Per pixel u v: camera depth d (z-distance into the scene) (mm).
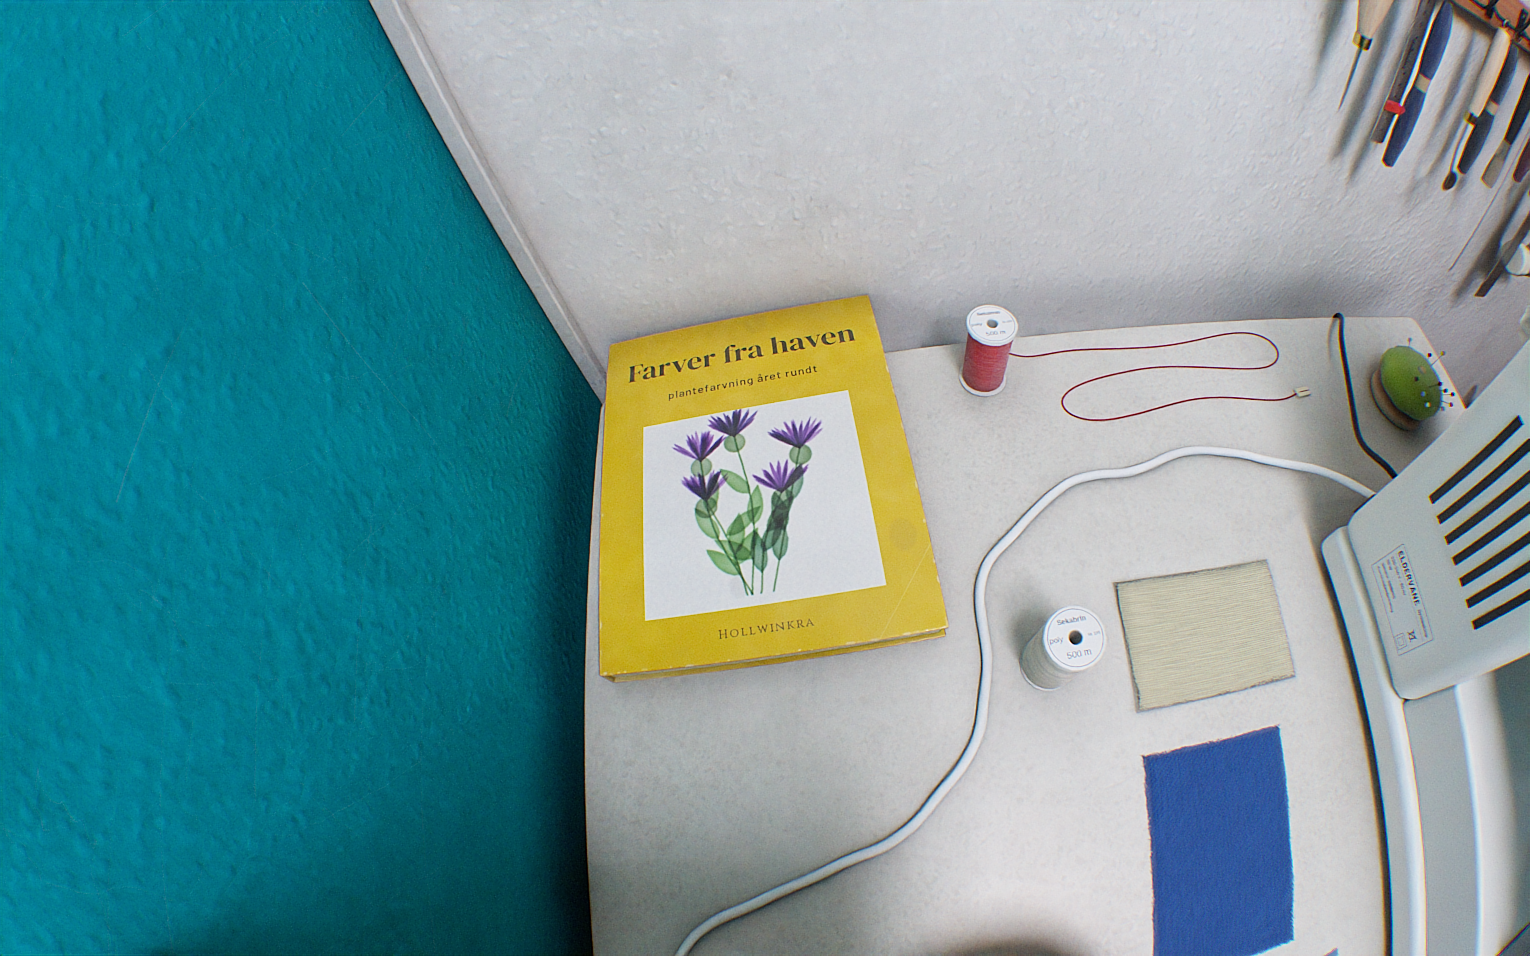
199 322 134
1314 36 224
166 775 101
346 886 158
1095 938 253
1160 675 313
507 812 278
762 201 367
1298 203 350
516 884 266
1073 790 295
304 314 186
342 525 203
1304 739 276
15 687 58
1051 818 290
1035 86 295
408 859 196
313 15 162
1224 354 406
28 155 53
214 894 102
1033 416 404
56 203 69
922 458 401
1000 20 259
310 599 180
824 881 293
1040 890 272
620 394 434
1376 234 362
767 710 341
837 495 374
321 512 192
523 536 355
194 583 128
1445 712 198
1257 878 244
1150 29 251
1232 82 272
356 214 215
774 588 352
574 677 392
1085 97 299
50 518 78
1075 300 459
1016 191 366
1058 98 301
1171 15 240
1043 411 405
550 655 365
